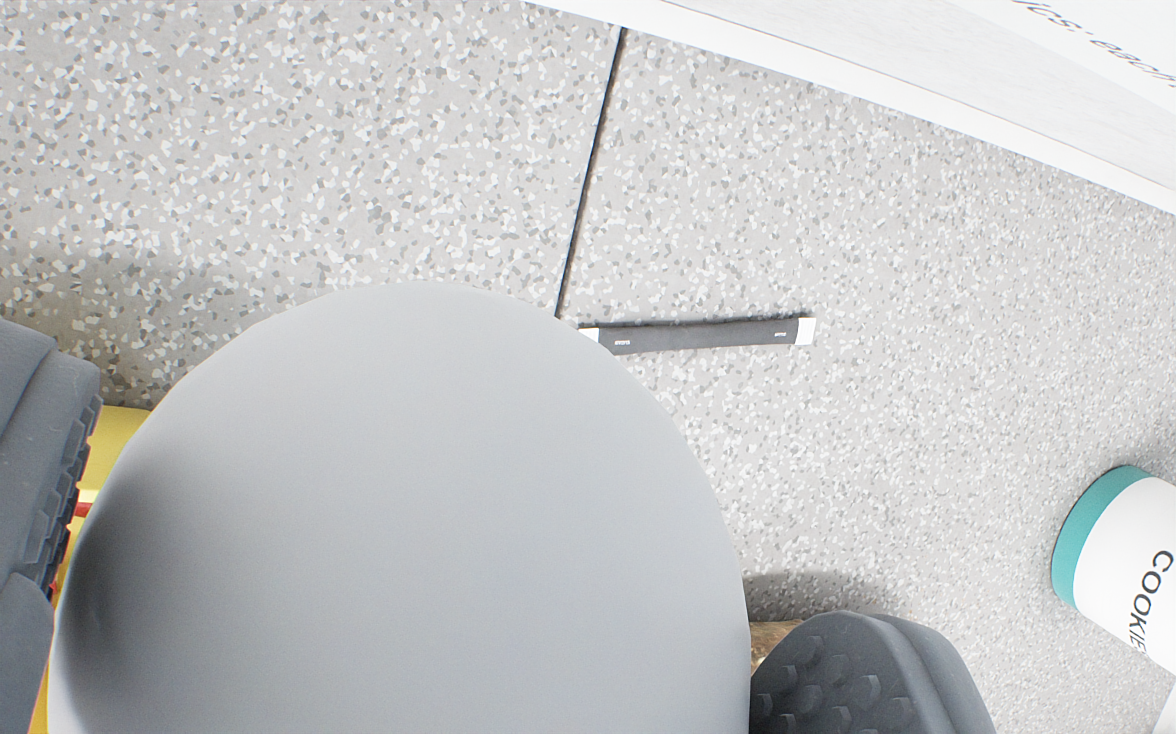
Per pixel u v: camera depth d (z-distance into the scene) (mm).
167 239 292
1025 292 531
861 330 477
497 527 66
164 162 281
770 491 488
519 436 70
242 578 62
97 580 66
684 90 374
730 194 406
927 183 461
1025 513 615
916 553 570
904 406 515
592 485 72
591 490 72
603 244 384
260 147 297
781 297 443
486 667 64
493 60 328
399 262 341
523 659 65
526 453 69
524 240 365
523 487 68
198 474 65
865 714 88
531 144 350
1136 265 577
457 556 65
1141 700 828
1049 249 528
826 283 454
